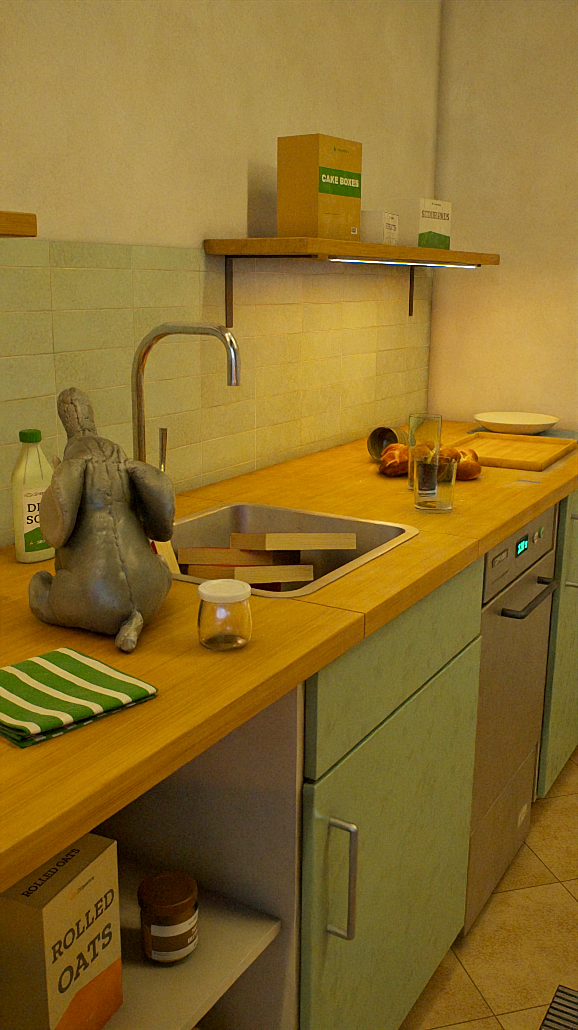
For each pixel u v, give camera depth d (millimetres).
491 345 2769
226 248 1807
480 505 1782
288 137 1873
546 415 2663
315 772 1185
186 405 1843
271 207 2028
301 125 2090
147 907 1132
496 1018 1739
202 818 1273
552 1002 1794
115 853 1040
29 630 1127
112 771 805
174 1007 1084
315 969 1254
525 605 1972
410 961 1587
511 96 2601
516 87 2590
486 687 1806
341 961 1327
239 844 1249
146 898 1139
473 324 2783
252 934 1207
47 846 734
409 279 2669
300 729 1171
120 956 1073
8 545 1485
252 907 1259
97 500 1095
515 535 1852
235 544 1567
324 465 2155
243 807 1232
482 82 2632
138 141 1640
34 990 953
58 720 867
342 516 1680
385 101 2422
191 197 1787
